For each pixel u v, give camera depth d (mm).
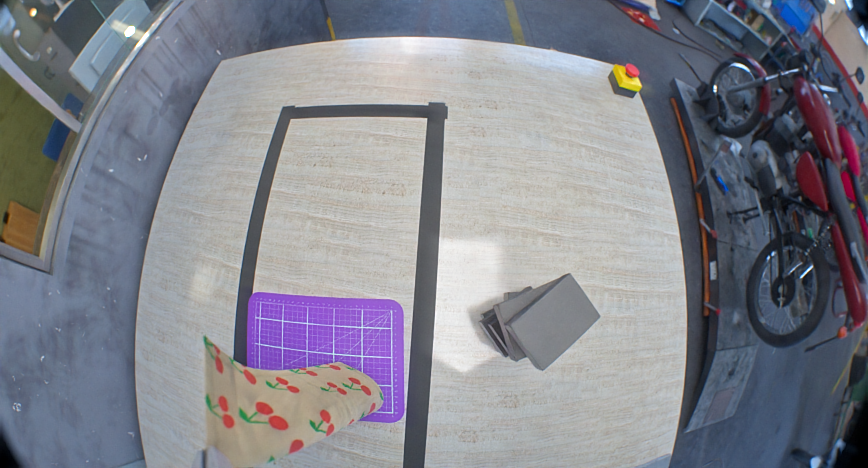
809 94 394
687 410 921
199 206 542
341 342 452
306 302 474
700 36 2060
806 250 490
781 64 1916
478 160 562
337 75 648
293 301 474
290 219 528
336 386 303
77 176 302
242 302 475
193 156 588
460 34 1737
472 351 449
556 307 304
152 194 558
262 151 581
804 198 528
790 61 479
